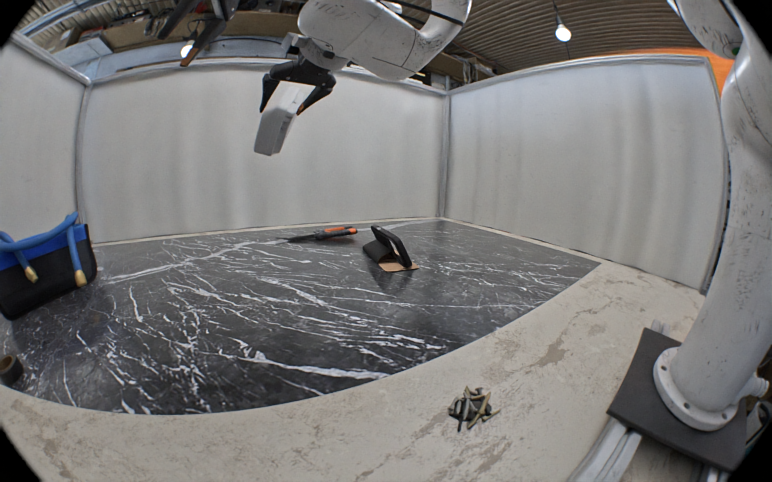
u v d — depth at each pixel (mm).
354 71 798
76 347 114
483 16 1041
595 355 193
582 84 500
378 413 156
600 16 589
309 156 861
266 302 322
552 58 1360
